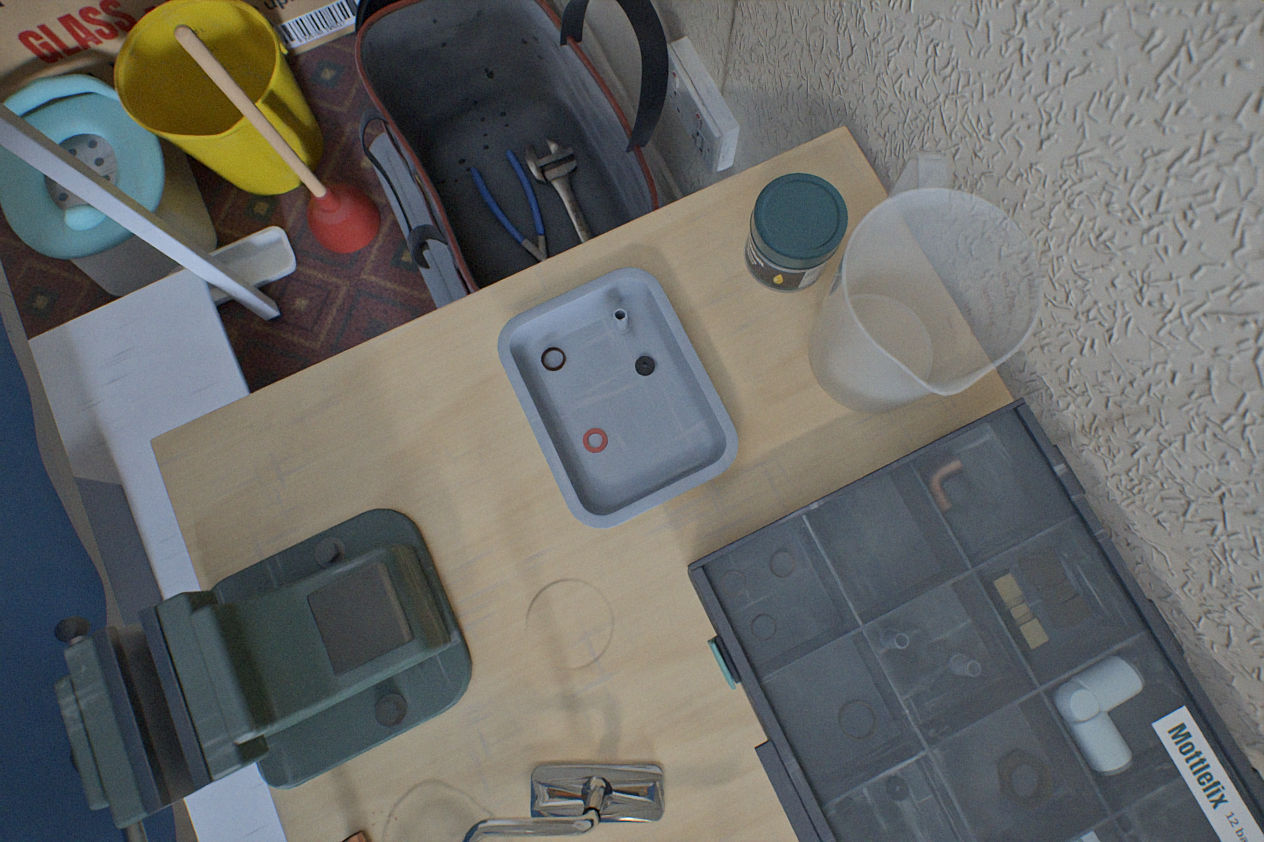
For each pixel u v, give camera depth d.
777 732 0.443
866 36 0.575
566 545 0.530
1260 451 0.406
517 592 0.523
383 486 0.540
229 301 1.442
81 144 1.365
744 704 0.506
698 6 0.854
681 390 0.549
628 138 0.904
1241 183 0.349
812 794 0.435
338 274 1.453
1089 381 0.511
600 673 0.511
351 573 0.457
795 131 0.764
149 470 1.141
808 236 0.512
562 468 0.511
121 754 0.383
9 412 0.573
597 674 0.511
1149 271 0.422
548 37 1.023
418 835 0.489
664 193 1.330
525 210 1.141
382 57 0.983
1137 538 0.538
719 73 0.885
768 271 0.545
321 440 0.548
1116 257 0.440
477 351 0.562
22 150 0.855
